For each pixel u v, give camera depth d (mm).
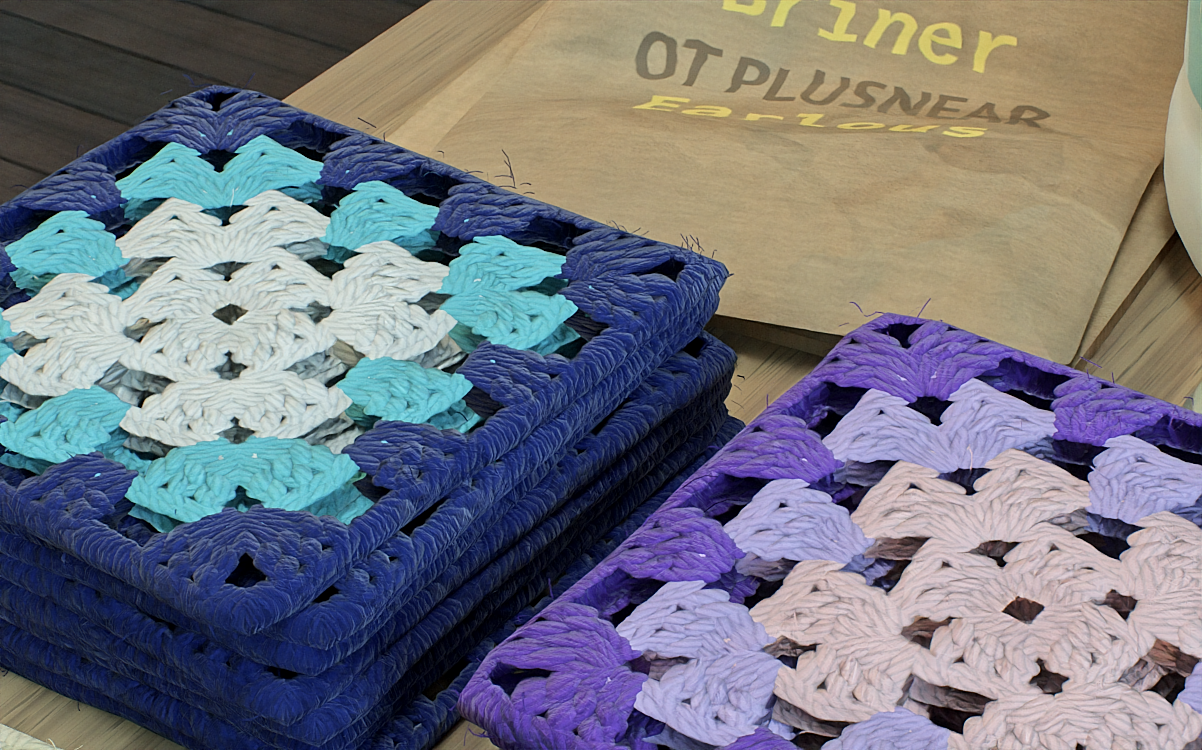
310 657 504
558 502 549
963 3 714
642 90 707
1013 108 695
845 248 628
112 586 523
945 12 714
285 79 2308
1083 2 711
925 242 627
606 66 714
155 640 518
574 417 548
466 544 532
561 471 551
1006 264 621
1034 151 656
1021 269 620
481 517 535
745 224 636
